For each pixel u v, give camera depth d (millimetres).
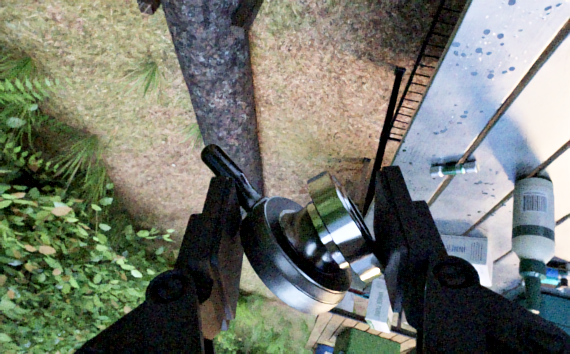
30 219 2079
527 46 333
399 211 116
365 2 1179
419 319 109
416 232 109
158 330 94
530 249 429
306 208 142
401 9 1166
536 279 420
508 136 426
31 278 2377
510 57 346
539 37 324
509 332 93
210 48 1194
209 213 122
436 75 384
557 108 378
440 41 1219
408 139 475
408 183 555
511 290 773
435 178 527
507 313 97
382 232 132
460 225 614
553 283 638
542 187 457
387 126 1234
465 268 103
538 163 448
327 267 138
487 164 474
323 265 137
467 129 434
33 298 2329
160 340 92
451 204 570
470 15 324
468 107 407
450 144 462
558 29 315
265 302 4034
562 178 458
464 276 100
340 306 3200
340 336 1743
